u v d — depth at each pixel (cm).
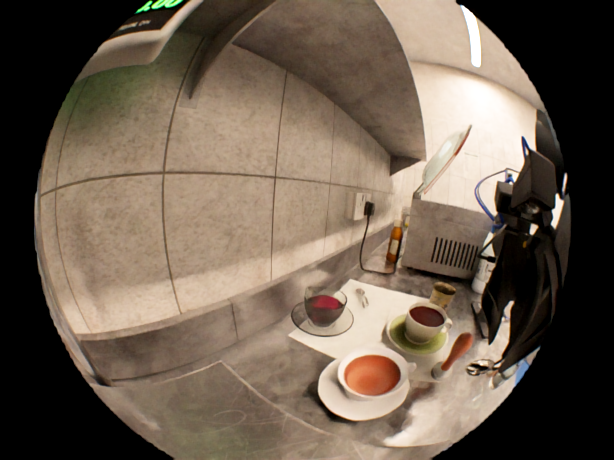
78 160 6.0
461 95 106.1
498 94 60.0
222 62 18.8
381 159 87.2
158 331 16.5
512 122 60.5
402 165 100.1
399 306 43.2
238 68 21.4
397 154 95.3
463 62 71.7
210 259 25.8
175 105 16.3
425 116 145.2
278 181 34.6
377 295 49.8
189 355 20.4
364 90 34.4
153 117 14.4
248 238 31.3
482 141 106.2
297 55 23.5
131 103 10.7
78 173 6.6
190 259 23.0
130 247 15.3
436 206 58.0
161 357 15.9
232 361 24.0
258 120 27.9
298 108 34.6
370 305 44.8
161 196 18.4
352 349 29.4
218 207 25.7
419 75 132.5
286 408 15.9
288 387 20.3
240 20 10.5
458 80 99.7
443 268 57.3
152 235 18.0
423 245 62.6
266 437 5.2
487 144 102.4
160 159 17.2
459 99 110.2
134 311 15.1
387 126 55.6
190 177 21.3
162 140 16.6
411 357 24.4
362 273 65.1
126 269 14.8
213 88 19.7
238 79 22.3
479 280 41.2
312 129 39.6
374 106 42.2
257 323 32.8
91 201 9.6
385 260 78.7
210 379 10.0
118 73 5.7
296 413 15.0
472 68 69.1
